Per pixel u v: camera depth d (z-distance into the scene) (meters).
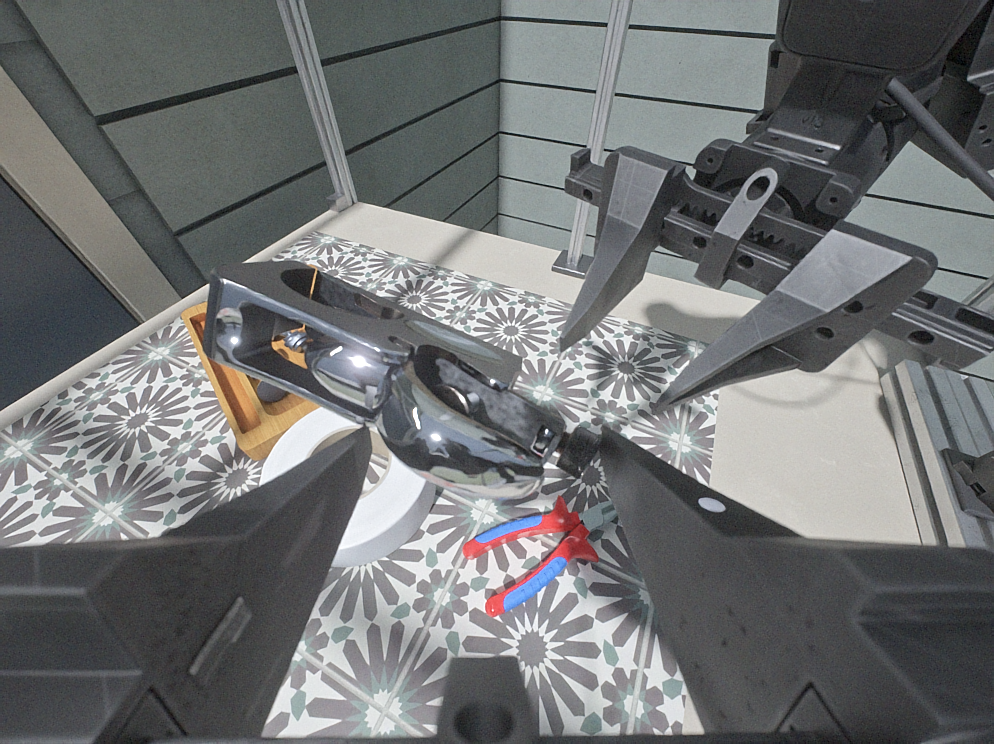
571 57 1.243
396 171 1.070
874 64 0.116
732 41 1.052
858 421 0.442
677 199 0.162
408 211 1.179
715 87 1.133
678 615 0.085
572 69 1.264
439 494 0.382
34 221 0.503
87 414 0.446
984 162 0.150
